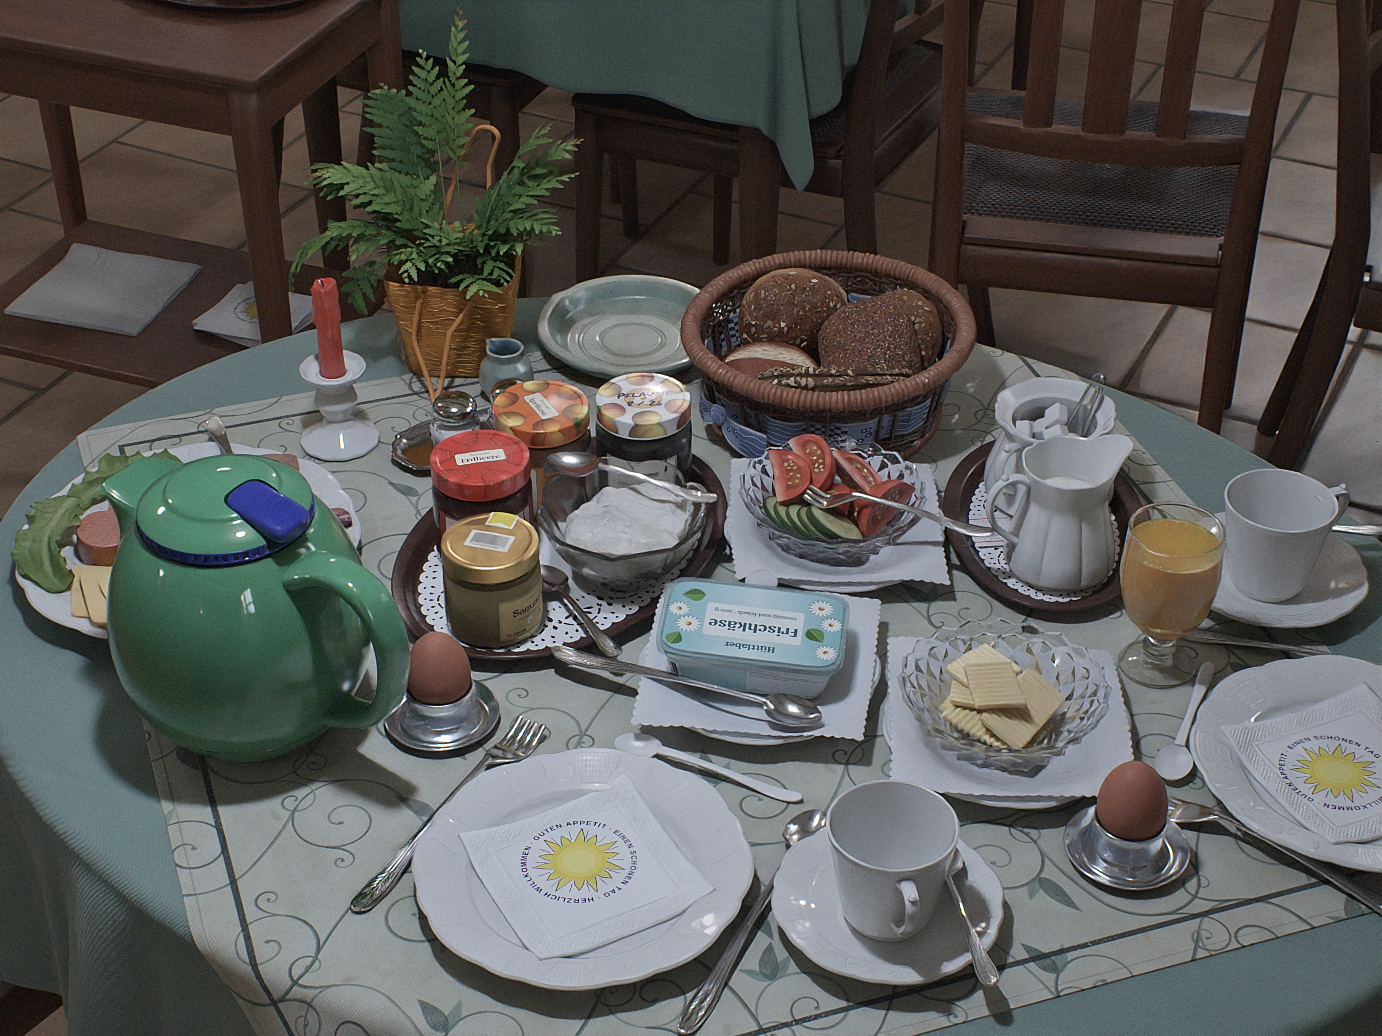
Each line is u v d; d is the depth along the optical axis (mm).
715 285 1868
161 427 1856
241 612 1421
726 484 1790
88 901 1459
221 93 2584
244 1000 1390
